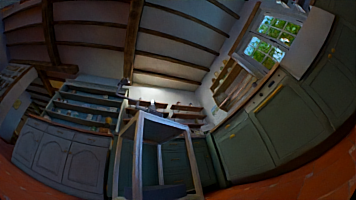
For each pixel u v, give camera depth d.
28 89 1.932
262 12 1.282
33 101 2.373
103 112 1.673
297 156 0.387
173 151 1.274
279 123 0.631
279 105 0.662
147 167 1.000
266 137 0.714
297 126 0.468
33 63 1.345
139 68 2.604
